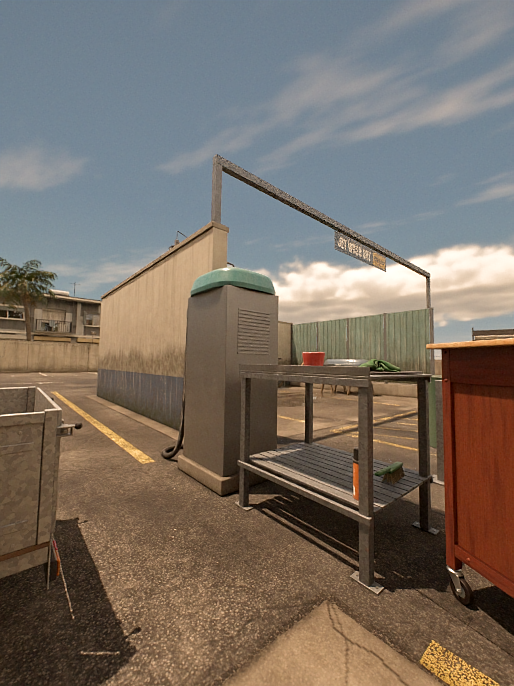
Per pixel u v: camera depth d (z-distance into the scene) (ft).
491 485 2.983
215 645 2.717
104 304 21.007
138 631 2.845
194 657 2.604
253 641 2.762
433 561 3.918
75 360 62.589
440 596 3.327
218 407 6.107
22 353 56.873
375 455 8.468
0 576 2.431
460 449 3.324
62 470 6.943
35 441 2.574
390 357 25.221
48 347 59.598
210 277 6.489
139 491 5.892
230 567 3.752
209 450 6.285
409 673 2.492
